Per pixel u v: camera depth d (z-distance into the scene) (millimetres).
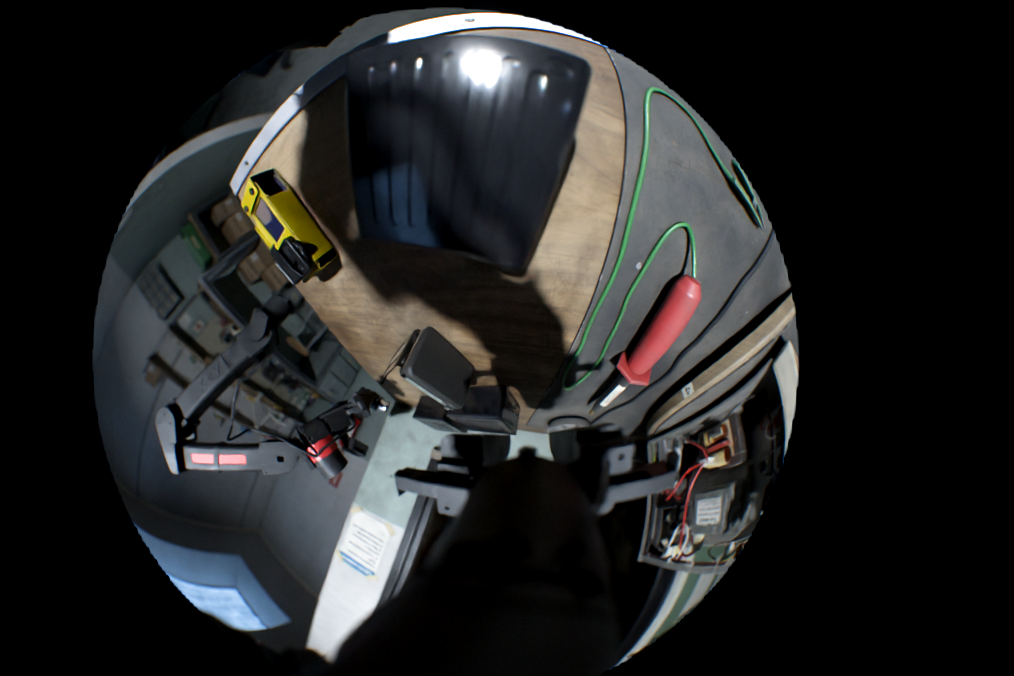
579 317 168
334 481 1592
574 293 150
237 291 1162
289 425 1943
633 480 56
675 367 139
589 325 162
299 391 2102
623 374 157
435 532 1201
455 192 68
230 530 757
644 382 140
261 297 1446
